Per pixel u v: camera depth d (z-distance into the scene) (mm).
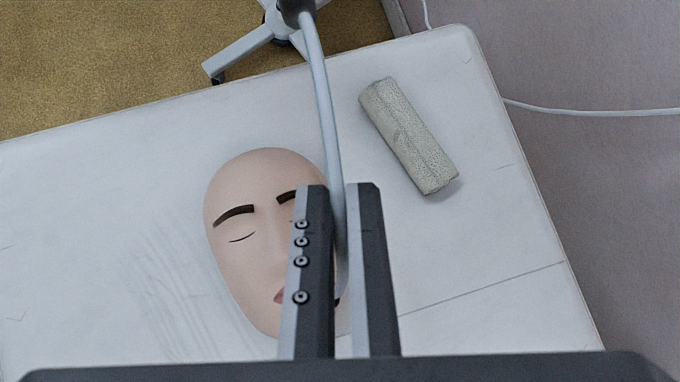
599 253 739
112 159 558
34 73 1245
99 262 531
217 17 1311
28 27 1273
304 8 138
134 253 535
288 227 453
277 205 452
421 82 602
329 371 68
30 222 536
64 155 555
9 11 1280
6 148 556
